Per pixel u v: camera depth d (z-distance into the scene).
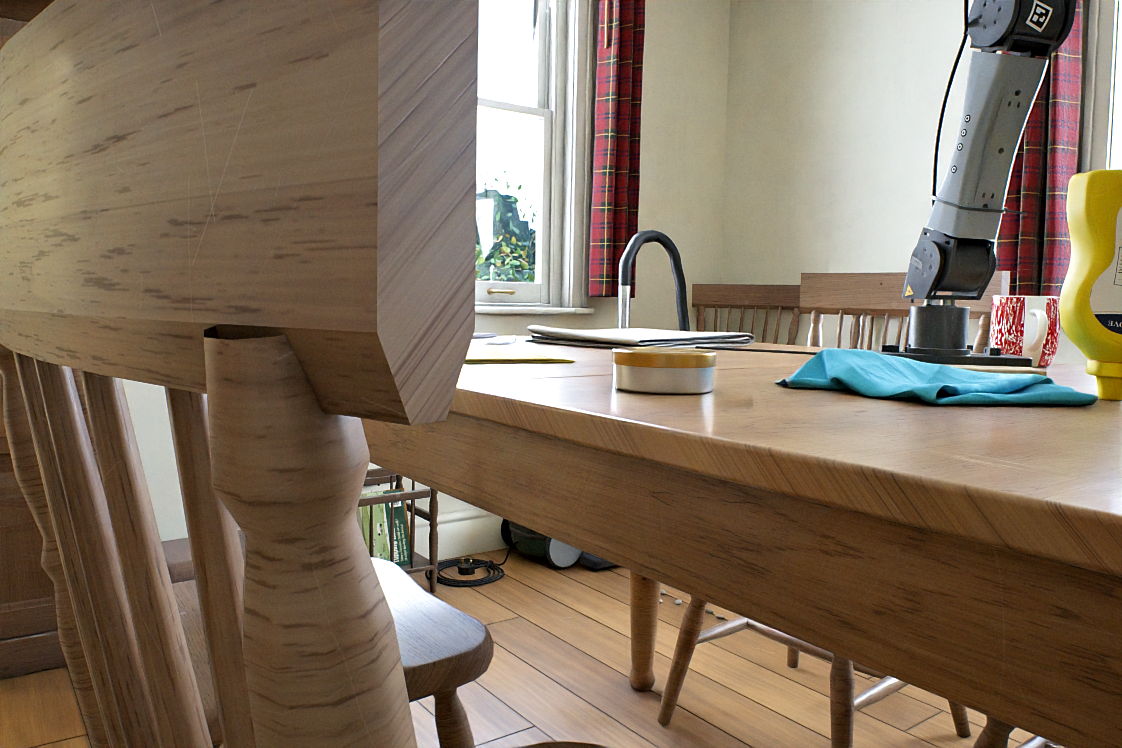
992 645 0.399
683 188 3.152
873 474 0.389
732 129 3.233
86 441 0.274
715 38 3.187
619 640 2.045
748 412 0.579
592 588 2.416
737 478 0.457
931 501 0.365
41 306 0.214
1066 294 0.693
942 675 0.421
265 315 0.143
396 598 1.053
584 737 1.584
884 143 2.708
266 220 0.141
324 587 0.153
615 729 1.616
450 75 0.135
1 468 1.756
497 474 0.764
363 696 0.159
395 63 0.125
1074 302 0.683
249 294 0.146
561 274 2.906
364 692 0.159
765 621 0.514
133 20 0.167
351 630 0.156
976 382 0.707
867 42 2.742
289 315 0.139
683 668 1.614
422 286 0.133
